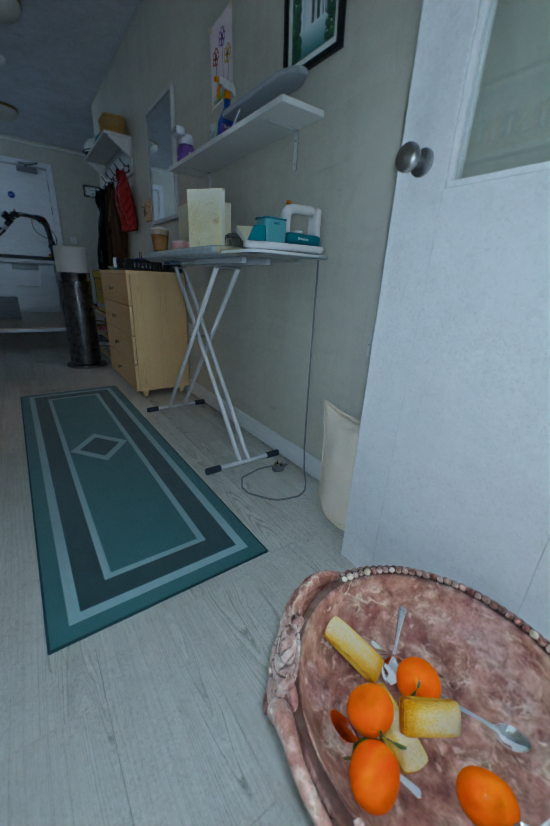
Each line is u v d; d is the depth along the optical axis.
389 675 0.601
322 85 1.118
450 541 0.750
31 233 4.782
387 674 0.601
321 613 0.631
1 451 1.579
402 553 0.865
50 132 4.195
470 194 0.605
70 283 2.781
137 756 0.601
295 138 1.248
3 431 1.774
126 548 1.048
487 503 0.671
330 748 0.488
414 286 0.719
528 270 0.556
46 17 2.291
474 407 0.661
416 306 0.723
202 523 1.170
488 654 0.621
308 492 1.383
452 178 0.628
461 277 0.641
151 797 0.555
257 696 0.696
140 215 2.799
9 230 4.646
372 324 1.115
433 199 0.658
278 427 1.666
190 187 1.997
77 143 4.511
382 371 0.821
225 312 1.906
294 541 1.118
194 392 2.460
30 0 2.153
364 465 0.920
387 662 0.618
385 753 0.430
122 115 2.748
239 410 1.949
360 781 0.414
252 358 1.755
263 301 1.592
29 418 1.929
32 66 2.851
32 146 4.510
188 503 1.270
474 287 0.625
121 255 3.172
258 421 1.806
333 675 0.589
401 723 0.502
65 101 3.411
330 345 1.286
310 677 0.548
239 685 0.714
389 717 0.490
